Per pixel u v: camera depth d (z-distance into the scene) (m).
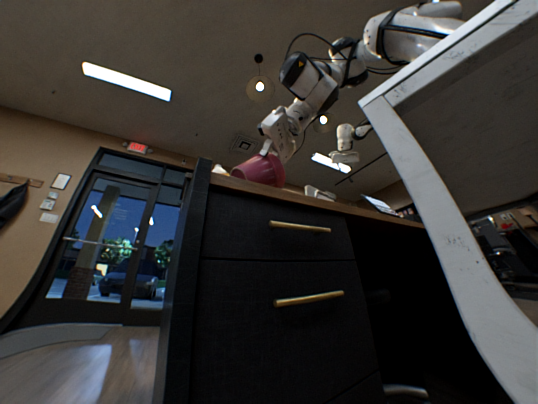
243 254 0.305
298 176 4.295
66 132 2.390
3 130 1.918
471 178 0.395
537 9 0.105
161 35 1.664
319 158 3.619
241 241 0.316
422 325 0.747
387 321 0.876
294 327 0.280
